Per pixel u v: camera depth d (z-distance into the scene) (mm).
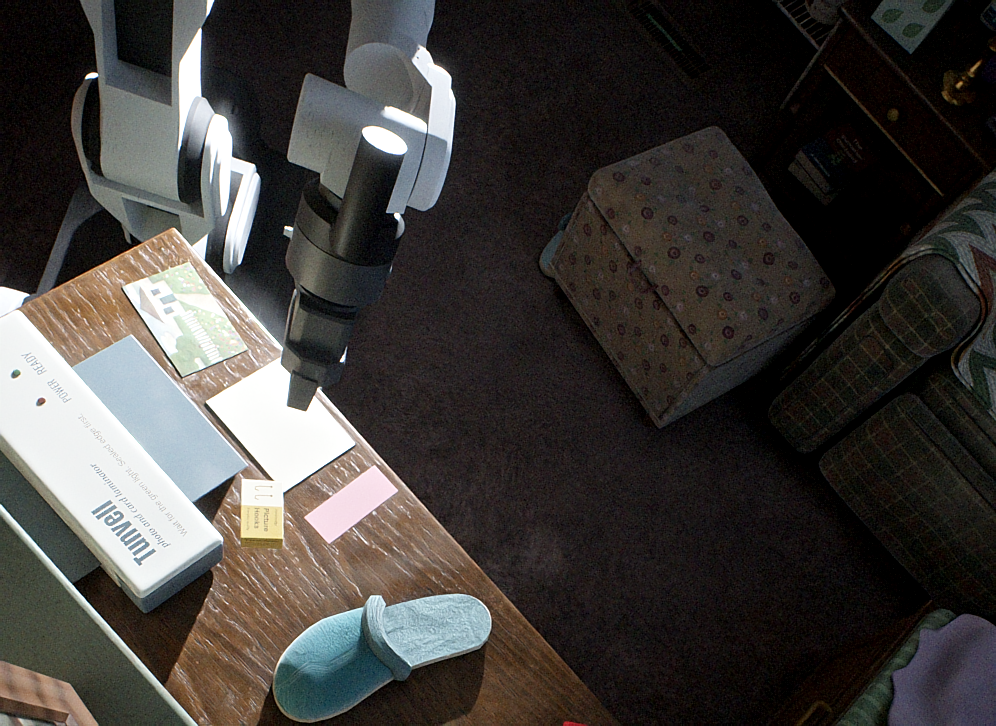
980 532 1923
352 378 2004
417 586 1105
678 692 2025
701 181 1932
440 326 2106
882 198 2345
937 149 1968
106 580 1002
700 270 1857
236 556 1051
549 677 1123
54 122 1964
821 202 2325
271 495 1052
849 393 1965
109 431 979
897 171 2675
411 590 1102
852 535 2289
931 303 1722
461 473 2018
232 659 1018
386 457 1975
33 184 1911
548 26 2465
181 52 1175
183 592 1022
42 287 1681
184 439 1040
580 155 2372
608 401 2185
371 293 823
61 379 980
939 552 2030
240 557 1052
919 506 1990
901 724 1576
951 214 1847
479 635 1090
